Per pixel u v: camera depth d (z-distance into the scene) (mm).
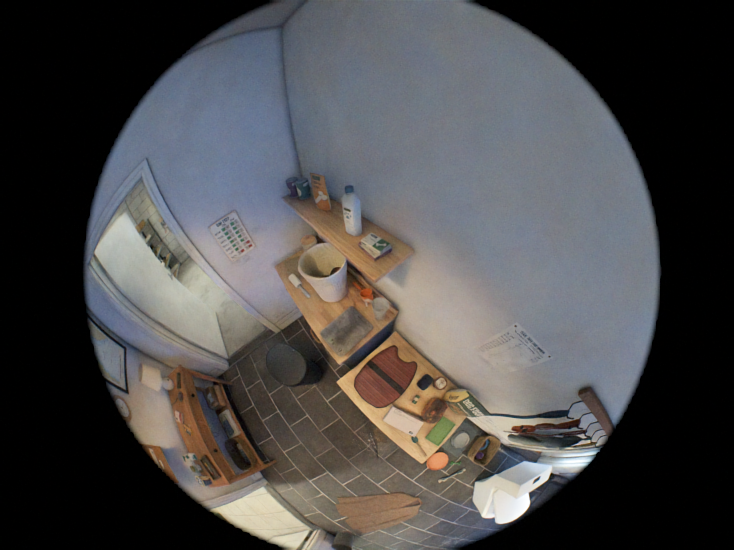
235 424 878
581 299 188
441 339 800
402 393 908
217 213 723
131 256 423
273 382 1401
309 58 288
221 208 727
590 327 168
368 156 496
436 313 714
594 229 122
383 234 654
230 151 570
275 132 682
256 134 613
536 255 267
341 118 454
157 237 1746
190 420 430
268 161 777
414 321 928
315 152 711
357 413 1264
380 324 958
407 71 209
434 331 813
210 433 496
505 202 274
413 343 1134
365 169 546
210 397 890
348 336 897
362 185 613
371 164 510
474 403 614
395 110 316
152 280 706
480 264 414
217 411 911
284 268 1236
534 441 350
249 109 476
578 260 177
